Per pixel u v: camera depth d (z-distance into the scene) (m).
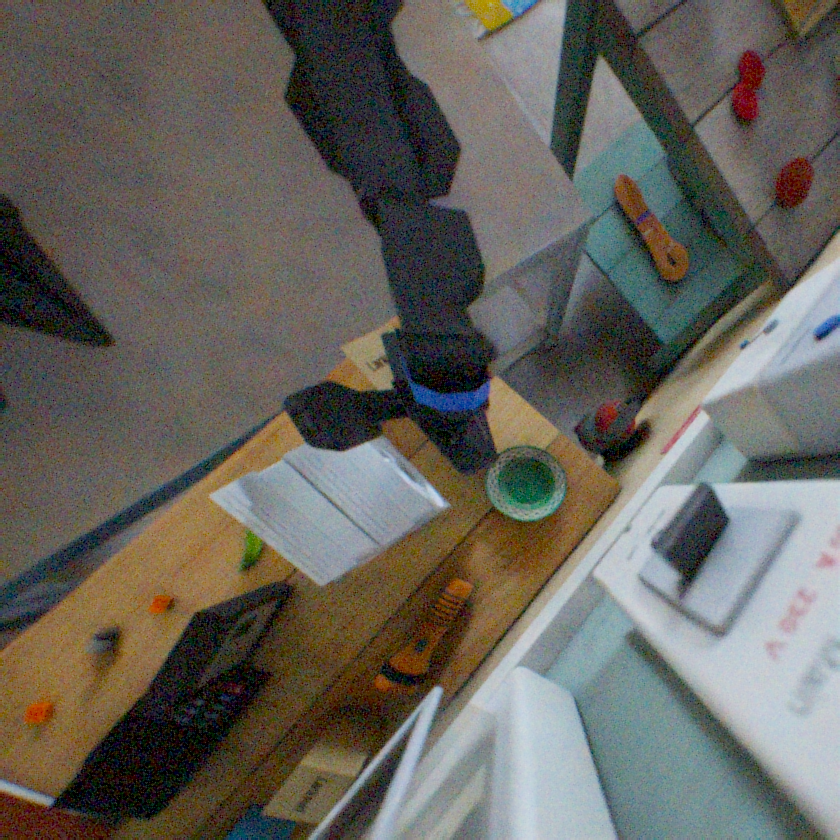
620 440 0.843
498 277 0.615
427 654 0.508
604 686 0.238
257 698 0.458
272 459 0.447
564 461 0.606
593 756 0.199
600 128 1.277
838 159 0.776
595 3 0.563
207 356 0.468
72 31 0.403
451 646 0.553
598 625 0.307
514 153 0.605
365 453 0.366
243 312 0.480
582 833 0.136
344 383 0.472
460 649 0.559
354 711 0.503
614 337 1.361
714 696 0.089
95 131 0.415
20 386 0.406
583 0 0.596
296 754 0.480
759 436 0.245
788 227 0.730
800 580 0.093
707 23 0.616
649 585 0.146
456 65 0.560
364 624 0.502
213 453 0.478
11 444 0.407
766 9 0.666
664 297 1.228
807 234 0.754
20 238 0.185
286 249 0.493
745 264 0.817
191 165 0.449
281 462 0.339
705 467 0.371
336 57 0.226
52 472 0.421
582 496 0.625
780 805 0.116
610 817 0.157
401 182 0.231
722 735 0.148
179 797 0.434
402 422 0.503
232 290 0.473
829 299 0.211
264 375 0.493
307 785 0.400
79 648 0.391
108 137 0.420
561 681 0.288
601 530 0.583
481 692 0.327
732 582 0.104
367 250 0.531
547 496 0.592
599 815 0.152
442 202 0.567
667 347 1.246
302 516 0.348
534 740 0.169
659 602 0.138
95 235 0.421
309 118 0.486
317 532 0.355
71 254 0.415
